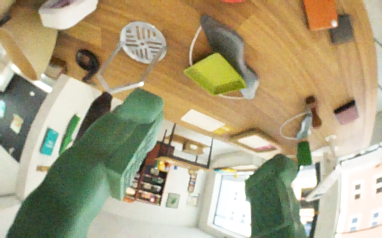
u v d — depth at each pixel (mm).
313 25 114
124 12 167
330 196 1360
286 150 540
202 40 201
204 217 4062
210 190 4517
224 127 453
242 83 233
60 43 223
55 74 269
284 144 485
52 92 1166
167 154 2425
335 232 921
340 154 476
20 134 2103
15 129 1981
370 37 63
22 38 81
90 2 121
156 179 3825
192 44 209
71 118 1809
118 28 196
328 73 172
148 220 3483
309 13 103
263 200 53
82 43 227
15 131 1976
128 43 224
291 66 195
